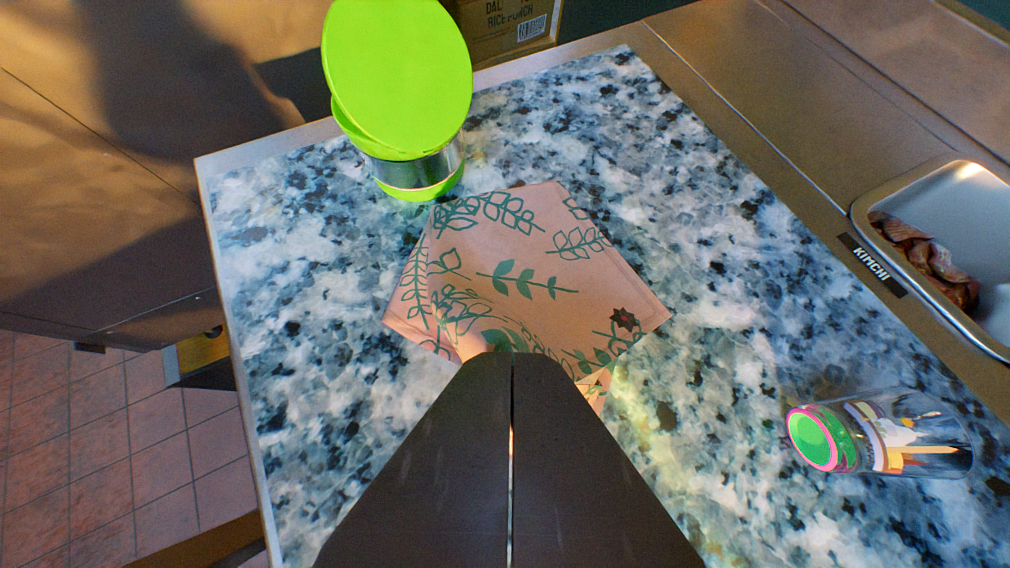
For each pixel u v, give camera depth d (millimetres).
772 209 278
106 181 396
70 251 447
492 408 87
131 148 380
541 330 192
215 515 893
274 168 279
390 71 180
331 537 60
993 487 201
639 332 222
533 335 167
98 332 589
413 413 207
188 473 929
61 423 968
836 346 233
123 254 486
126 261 498
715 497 194
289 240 252
